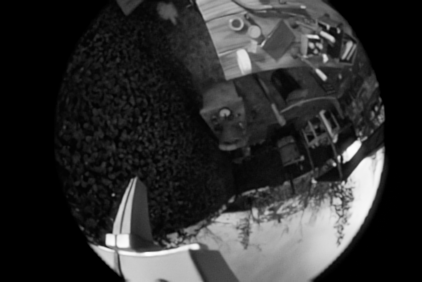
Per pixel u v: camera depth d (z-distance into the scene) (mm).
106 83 262
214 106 1059
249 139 3152
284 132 2946
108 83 271
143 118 595
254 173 3330
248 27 207
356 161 813
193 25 636
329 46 145
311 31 144
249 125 2420
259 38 238
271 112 2044
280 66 331
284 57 290
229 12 163
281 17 148
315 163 2451
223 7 148
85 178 155
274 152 3303
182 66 1036
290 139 2292
